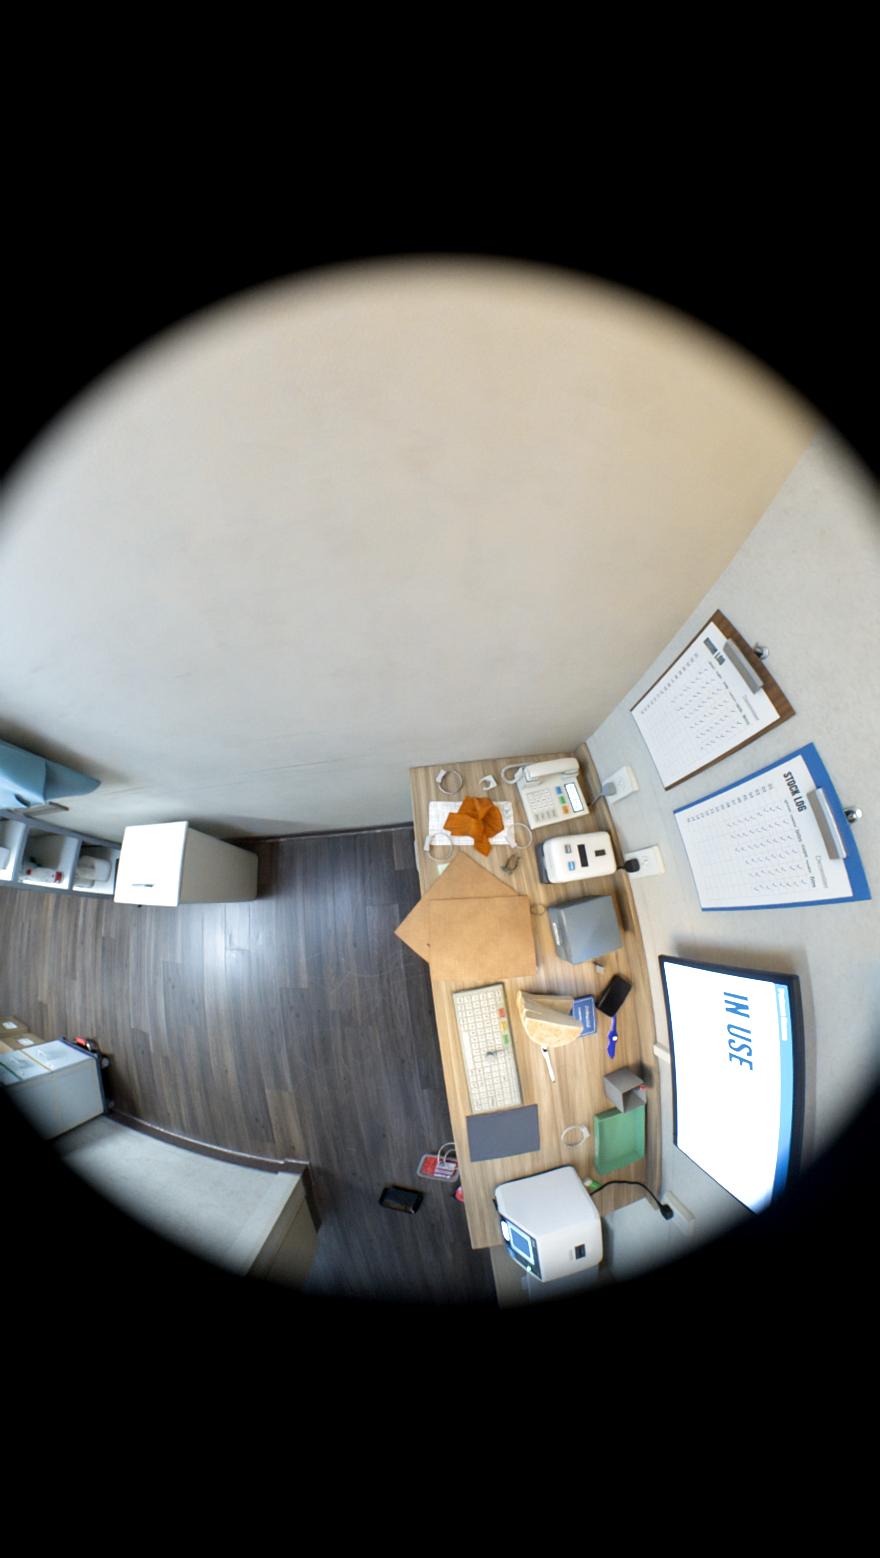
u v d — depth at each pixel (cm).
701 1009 32.6
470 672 52.4
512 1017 60.1
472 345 9.8
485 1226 31.2
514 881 74.6
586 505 24.3
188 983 115.6
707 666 37.8
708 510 21.5
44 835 102.3
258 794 92.1
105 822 96.5
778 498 16.0
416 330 8.5
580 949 58.1
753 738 31.5
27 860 85.7
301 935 132.5
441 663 49.3
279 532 24.1
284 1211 46.9
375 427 16.2
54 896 123.2
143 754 56.8
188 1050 98.7
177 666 37.2
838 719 18.5
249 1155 74.4
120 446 9.3
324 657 43.8
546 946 67.5
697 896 45.3
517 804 83.6
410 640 43.5
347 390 12.6
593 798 82.3
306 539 25.8
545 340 8.9
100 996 101.3
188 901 89.0
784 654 24.4
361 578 32.1
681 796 49.9
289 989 120.5
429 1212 66.6
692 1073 30.1
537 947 67.5
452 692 57.4
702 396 9.7
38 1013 81.3
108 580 20.4
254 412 12.2
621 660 51.4
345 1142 86.1
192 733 54.4
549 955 66.5
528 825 81.0
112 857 129.8
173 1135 70.2
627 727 65.2
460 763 88.8
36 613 17.8
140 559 20.4
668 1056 43.6
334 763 79.3
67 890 88.7
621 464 19.0
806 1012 18.7
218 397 9.8
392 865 149.0
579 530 27.5
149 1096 79.7
